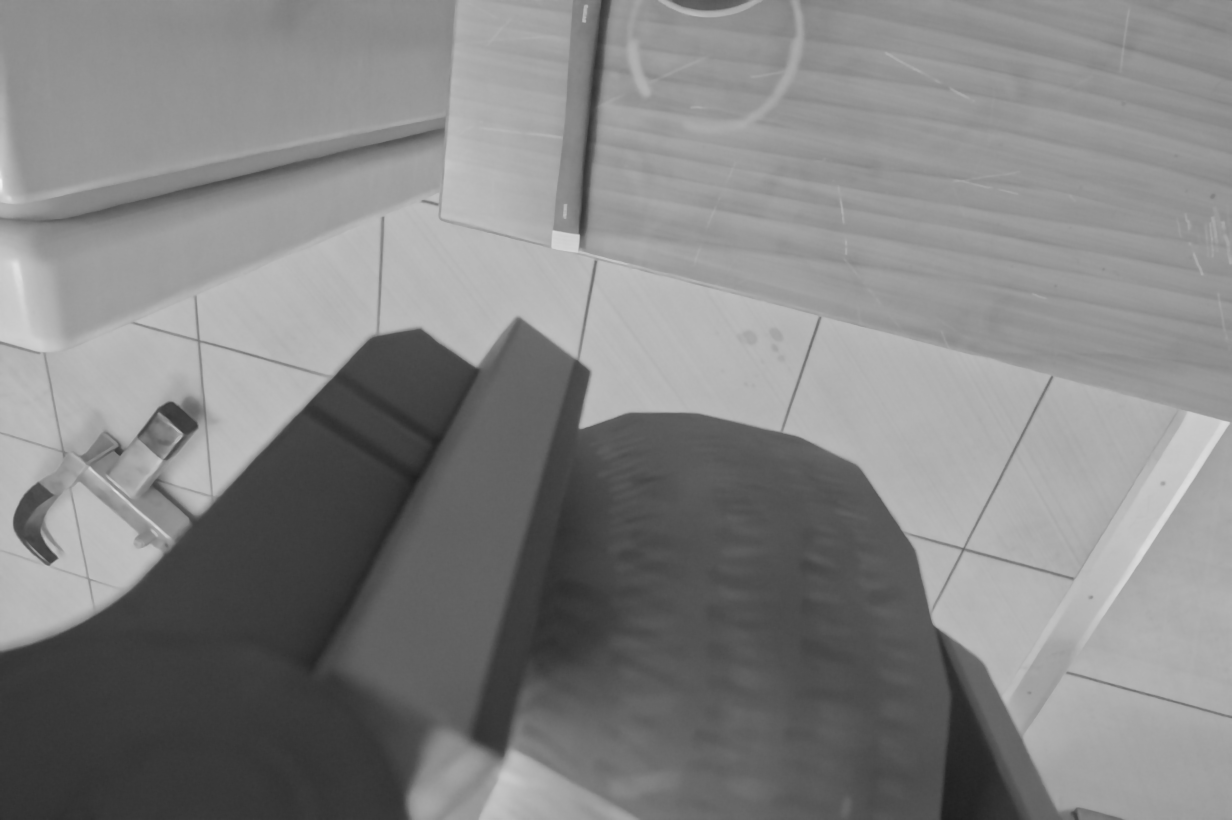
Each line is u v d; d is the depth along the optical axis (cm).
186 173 35.1
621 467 5.7
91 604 167.2
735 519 5.1
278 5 36.4
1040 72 26.8
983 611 123.6
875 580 5.2
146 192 33.0
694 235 31.8
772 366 111.8
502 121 31.2
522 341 5.1
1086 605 119.2
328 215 46.2
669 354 114.0
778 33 27.9
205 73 32.9
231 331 127.2
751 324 109.5
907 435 112.5
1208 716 124.5
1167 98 26.4
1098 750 132.0
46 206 28.6
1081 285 29.7
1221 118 26.3
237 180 38.5
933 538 119.5
